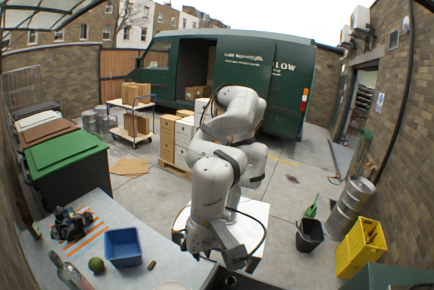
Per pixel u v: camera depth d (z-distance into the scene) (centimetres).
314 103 619.0
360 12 202.5
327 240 168.4
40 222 63.5
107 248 57.1
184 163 258.7
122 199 207.8
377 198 150.4
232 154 38.2
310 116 643.1
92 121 341.1
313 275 129.5
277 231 185.6
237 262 27.6
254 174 73.0
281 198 240.4
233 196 79.2
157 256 66.8
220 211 35.4
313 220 172.2
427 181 68.4
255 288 39.1
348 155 405.2
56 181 82.9
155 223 183.0
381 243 100.8
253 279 38.0
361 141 252.8
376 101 207.8
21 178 189.3
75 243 61.3
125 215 84.6
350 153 419.9
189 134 236.9
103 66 484.0
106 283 49.8
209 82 603.0
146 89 308.4
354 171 254.8
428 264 33.8
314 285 119.0
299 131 341.6
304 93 307.7
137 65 464.2
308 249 151.8
